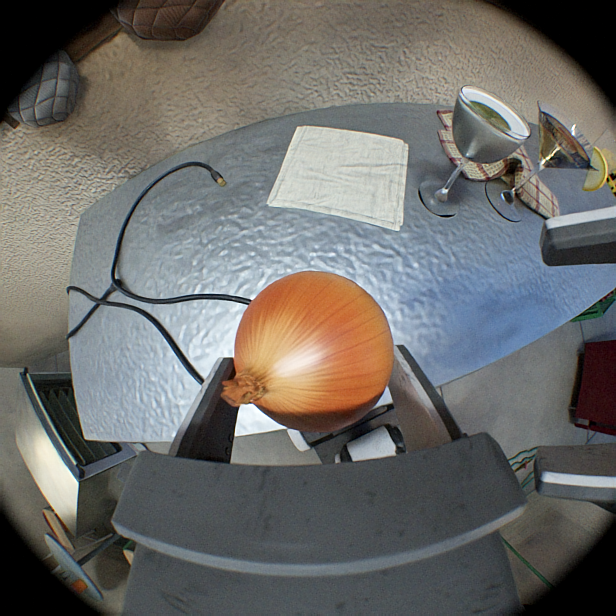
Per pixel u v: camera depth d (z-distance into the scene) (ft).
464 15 0.327
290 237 0.904
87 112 0.510
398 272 0.851
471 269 0.832
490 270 0.825
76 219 1.120
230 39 0.511
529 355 3.281
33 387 2.051
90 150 0.726
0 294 1.102
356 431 2.853
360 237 0.884
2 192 0.445
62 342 3.406
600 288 0.743
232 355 0.845
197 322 0.875
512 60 0.500
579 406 2.548
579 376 3.020
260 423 0.797
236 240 0.920
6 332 1.777
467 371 0.771
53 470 1.681
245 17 0.415
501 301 0.801
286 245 0.899
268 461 3.368
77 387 0.875
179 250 0.937
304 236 0.900
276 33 0.534
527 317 0.778
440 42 0.553
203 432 0.212
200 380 0.814
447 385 3.365
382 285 0.848
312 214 0.914
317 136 0.985
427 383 0.252
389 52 0.675
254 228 0.923
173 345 0.845
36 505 2.206
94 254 0.998
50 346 3.319
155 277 0.926
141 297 0.891
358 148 0.956
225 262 0.907
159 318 0.892
